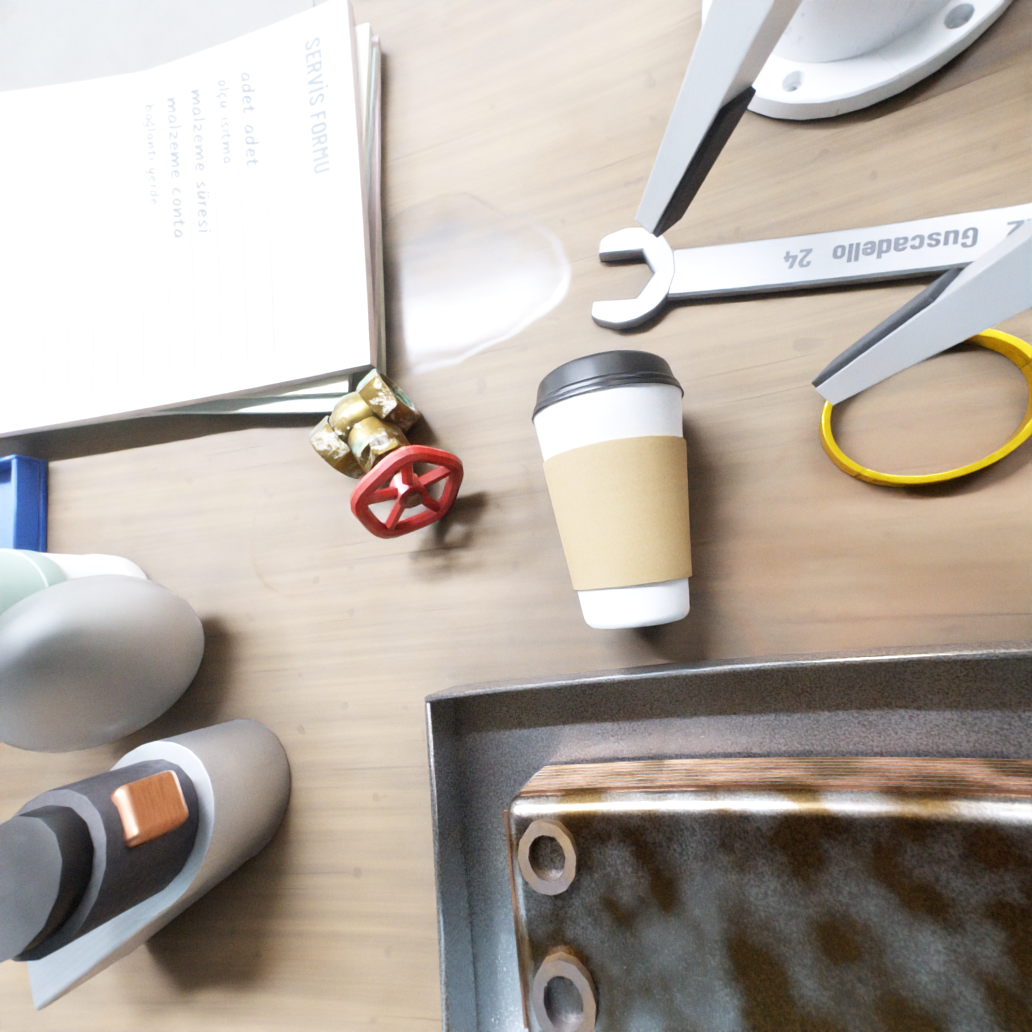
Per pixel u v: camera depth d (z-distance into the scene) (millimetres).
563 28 320
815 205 266
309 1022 279
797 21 254
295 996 283
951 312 123
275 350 322
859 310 253
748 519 253
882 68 256
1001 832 175
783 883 188
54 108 398
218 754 275
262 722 312
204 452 354
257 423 346
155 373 345
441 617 290
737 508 255
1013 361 233
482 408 302
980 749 216
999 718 216
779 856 189
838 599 238
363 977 274
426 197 333
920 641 228
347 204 321
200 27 1729
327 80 337
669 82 297
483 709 272
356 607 306
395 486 270
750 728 237
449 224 325
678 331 275
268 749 298
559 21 322
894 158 259
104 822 230
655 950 196
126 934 265
